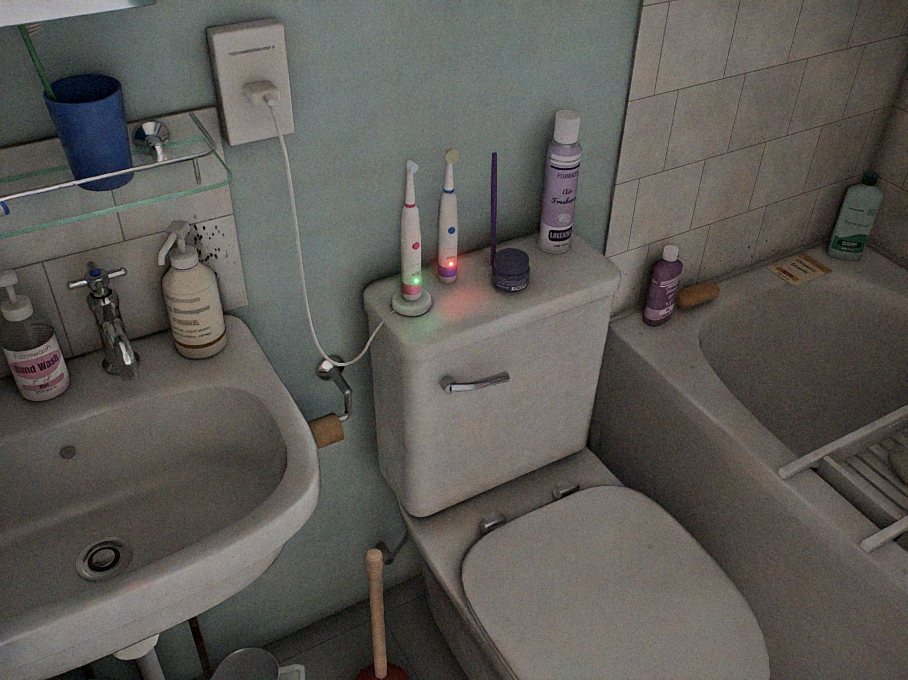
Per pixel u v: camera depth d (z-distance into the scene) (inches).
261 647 69.04
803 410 78.85
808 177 70.30
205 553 36.42
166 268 45.68
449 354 50.04
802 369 77.43
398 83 46.79
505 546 54.92
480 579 53.10
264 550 38.21
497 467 59.04
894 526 51.58
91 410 42.91
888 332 72.88
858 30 63.16
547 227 54.49
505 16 47.82
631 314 68.04
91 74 37.18
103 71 38.90
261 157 45.17
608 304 54.97
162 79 40.40
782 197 70.04
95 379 44.62
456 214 50.03
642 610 51.46
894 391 74.30
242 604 64.88
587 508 57.42
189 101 41.61
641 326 66.89
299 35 42.53
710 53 56.92
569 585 52.70
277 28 40.56
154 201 37.51
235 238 46.76
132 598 35.09
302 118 45.10
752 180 66.79
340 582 69.56
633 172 59.58
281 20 41.66
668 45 54.68
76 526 43.98
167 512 44.91
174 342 47.05
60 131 35.99
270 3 40.94
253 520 37.81
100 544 43.26
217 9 39.88
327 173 47.71
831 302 74.16
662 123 58.32
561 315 53.17
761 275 72.57
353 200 49.57
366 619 71.18
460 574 55.52
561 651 49.33
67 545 43.19
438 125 49.63
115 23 38.03
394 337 49.30
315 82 44.34
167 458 45.98
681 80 56.97
